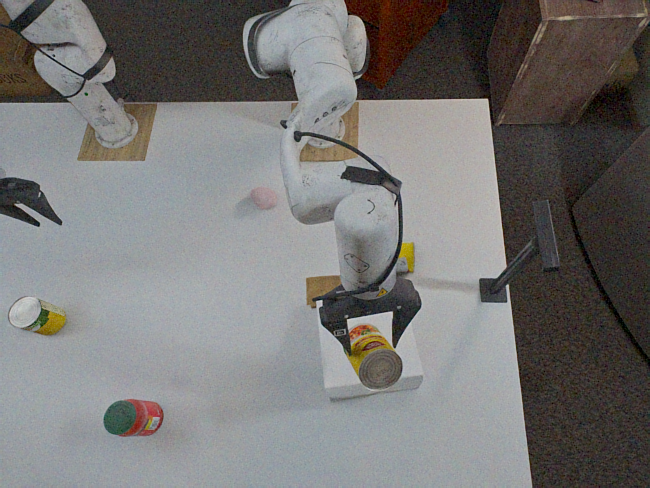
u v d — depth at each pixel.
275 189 1.266
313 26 0.633
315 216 0.572
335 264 1.168
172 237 1.231
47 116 1.422
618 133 2.210
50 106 1.436
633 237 1.643
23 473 1.032
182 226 1.242
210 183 1.288
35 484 1.021
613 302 1.855
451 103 1.334
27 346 1.144
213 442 1.027
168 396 1.072
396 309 0.648
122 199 1.288
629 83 2.261
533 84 1.995
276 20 0.645
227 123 1.364
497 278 1.040
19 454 1.048
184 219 1.250
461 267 1.142
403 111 1.335
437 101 1.340
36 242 1.255
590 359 1.827
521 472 0.962
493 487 0.955
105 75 1.111
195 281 1.178
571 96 2.055
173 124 1.376
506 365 1.045
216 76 2.529
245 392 1.063
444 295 1.117
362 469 0.985
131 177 1.314
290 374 1.071
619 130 2.216
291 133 0.586
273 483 0.987
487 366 1.047
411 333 0.967
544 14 1.695
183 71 2.559
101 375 1.103
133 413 0.927
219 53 2.592
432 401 1.027
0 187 0.822
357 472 0.983
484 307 1.099
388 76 2.271
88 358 1.121
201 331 1.126
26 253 1.244
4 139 1.399
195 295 1.163
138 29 2.707
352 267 0.553
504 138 2.245
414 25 2.113
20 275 1.220
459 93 2.368
